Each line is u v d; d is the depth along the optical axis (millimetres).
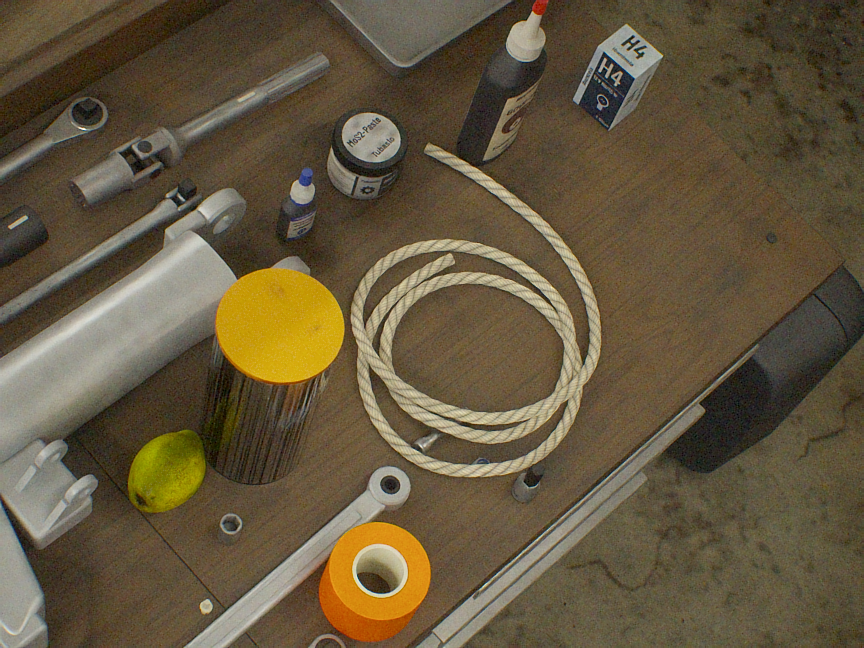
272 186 1608
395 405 1525
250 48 1680
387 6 1738
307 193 1521
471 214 1640
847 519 2576
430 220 1627
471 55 1733
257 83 1636
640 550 2479
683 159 1727
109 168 1538
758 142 2893
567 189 1678
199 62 1659
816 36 3041
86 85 1613
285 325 1289
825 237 2826
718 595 2470
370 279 1568
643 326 1620
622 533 2486
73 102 1585
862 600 2515
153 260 1457
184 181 1547
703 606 2457
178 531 1426
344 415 1510
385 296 1567
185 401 1484
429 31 1733
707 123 2889
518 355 1576
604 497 1769
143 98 1626
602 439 1552
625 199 1687
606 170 1699
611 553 2467
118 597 1387
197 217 1494
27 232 1490
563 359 1569
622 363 1595
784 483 2584
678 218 1690
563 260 1637
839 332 2268
